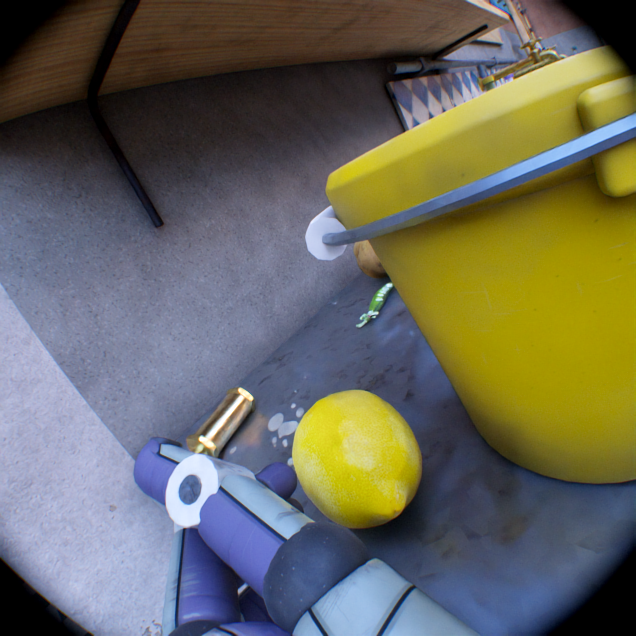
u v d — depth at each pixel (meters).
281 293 0.459
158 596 0.311
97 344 0.307
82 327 0.300
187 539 0.084
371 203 0.103
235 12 0.300
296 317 0.472
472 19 0.665
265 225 0.453
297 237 0.488
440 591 0.120
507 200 0.081
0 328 0.256
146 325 0.340
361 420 0.150
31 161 0.279
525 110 0.064
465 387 0.145
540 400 0.113
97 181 0.319
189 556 0.078
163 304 0.353
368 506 0.135
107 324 0.315
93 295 0.309
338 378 0.301
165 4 0.239
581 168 0.065
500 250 0.090
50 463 0.270
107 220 0.323
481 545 0.129
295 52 0.466
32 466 0.260
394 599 0.051
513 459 0.149
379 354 0.305
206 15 0.282
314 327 0.442
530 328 0.099
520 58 1.864
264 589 0.060
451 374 0.151
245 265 0.425
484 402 0.138
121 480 0.307
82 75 0.270
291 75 0.515
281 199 0.476
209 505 0.074
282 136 0.489
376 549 0.149
